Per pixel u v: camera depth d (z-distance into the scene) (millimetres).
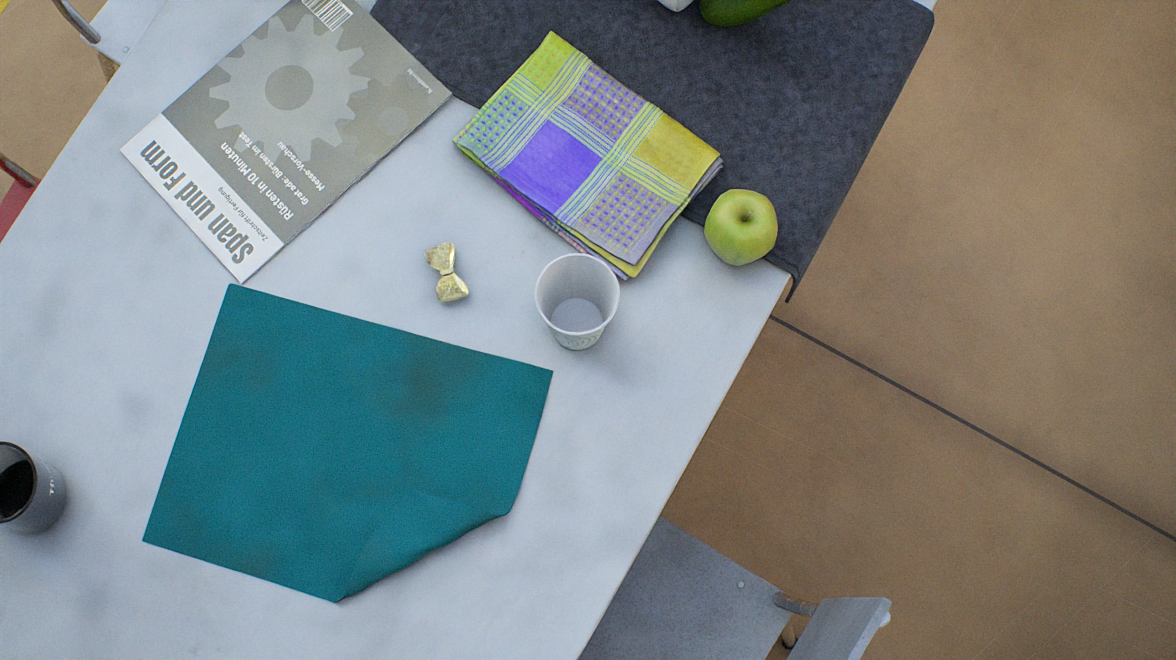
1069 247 2262
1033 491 2161
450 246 1467
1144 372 2210
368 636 1379
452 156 1505
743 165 1499
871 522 2149
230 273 1472
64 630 1377
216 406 1435
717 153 1483
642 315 1462
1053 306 2237
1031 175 2293
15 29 2355
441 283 1454
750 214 1419
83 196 1493
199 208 1485
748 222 1419
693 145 1483
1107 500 2157
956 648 2100
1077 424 2188
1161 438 2182
